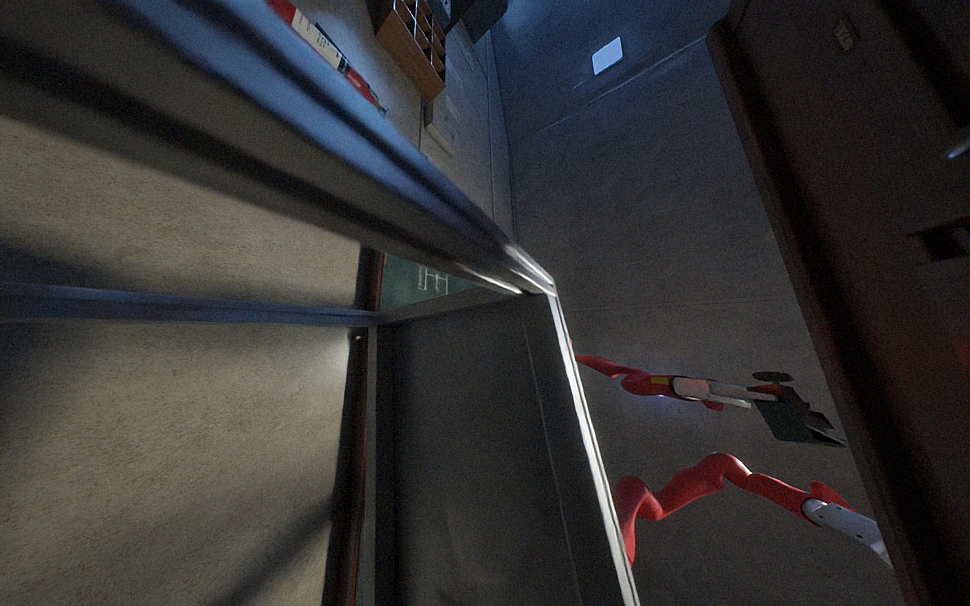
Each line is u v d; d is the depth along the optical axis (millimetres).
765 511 1395
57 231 430
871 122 179
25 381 390
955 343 153
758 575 1372
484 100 2615
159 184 541
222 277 611
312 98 51
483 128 2467
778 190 275
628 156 2231
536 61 2881
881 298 201
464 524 273
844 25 186
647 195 2073
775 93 275
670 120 2060
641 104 2237
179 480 511
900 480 201
